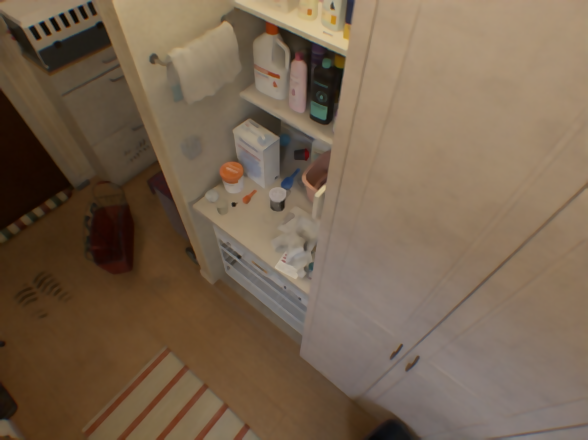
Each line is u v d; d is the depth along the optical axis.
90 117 2.375
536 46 0.429
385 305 1.082
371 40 0.562
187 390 2.082
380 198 0.786
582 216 0.524
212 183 1.812
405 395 1.457
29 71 2.227
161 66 1.214
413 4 0.485
